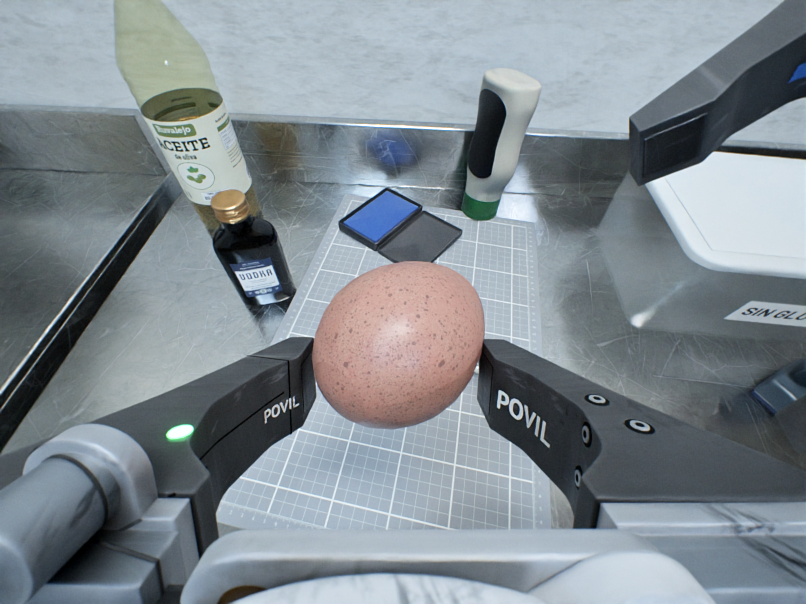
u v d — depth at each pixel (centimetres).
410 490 29.5
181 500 5.3
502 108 39.0
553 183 54.5
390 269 11.8
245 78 46.2
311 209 52.2
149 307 40.5
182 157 36.0
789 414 7.6
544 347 38.8
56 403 33.3
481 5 39.0
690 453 6.4
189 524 5.3
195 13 40.6
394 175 54.6
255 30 41.8
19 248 45.6
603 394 8.6
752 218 33.4
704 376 37.2
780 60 10.0
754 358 38.7
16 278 42.5
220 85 47.0
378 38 42.0
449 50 42.7
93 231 48.0
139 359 36.4
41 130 50.8
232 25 41.5
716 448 6.5
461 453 31.5
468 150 50.7
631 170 12.8
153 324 39.1
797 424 7.4
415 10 39.6
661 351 38.9
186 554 5.2
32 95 49.0
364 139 50.0
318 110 49.3
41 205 51.1
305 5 39.7
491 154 43.2
